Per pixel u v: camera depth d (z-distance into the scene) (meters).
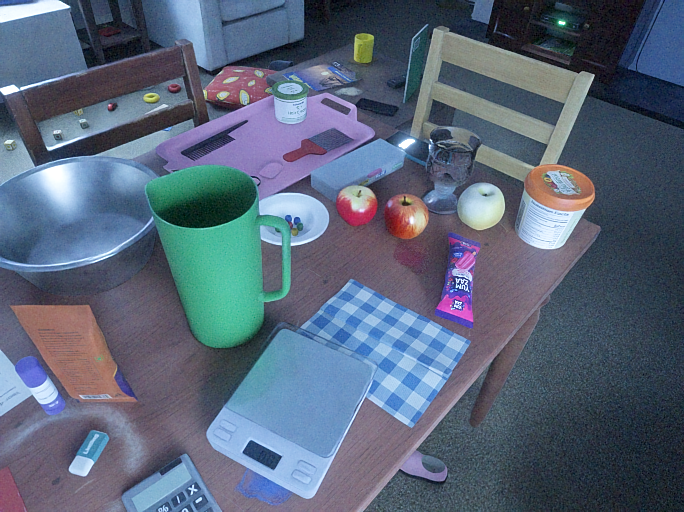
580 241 0.906
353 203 0.858
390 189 0.996
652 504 1.309
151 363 0.683
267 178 0.997
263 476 0.580
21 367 0.562
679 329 1.742
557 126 1.139
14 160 2.302
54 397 0.608
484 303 0.788
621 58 2.939
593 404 1.515
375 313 0.760
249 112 1.176
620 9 2.790
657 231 2.127
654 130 2.764
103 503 0.552
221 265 0.586
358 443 0.614
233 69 2.829
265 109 1.200
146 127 1.124
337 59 2.173
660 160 2.540
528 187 0.839
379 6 4.067
